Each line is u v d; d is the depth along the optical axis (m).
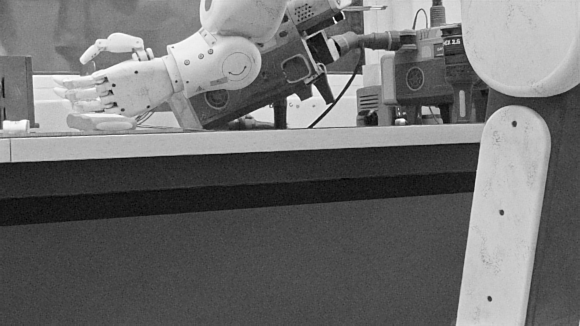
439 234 2.308
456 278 2.330
